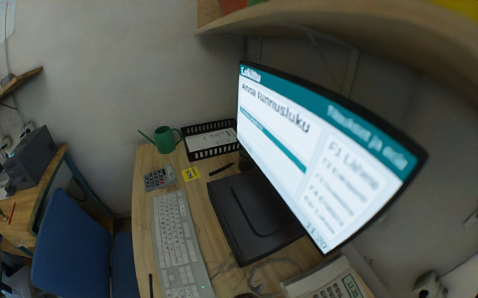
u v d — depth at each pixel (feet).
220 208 1.532
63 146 1.777
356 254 1.258
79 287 0.714
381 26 0.238
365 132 0.532
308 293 0.921
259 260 1.338
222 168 2.336
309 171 0.925
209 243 1.478
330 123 0.706
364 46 0.700
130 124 2.570
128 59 1.935
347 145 0.636
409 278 0.513
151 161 2.457
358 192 0.603
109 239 1.877
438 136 0.478
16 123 0.995
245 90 1.484
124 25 1.571
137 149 2.697
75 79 1.596
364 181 0.567
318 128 0.790
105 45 1.600
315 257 1.311
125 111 2.394
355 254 1.273
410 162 0.348
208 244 1.468
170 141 2.556
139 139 2.818
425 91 0.515
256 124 1.443
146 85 2.330
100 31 1.415
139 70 2.129
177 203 1.803
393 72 0.723
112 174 2.922
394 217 0.865
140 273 1.080
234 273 1.224
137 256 1.226
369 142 0.521
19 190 0.742
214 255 1.372
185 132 3.038
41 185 1.035
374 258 1.009
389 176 0.443
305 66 1.582
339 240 0.727
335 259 1.079
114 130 2.469
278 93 1.040
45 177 1.162
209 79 2.758
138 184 2.041
